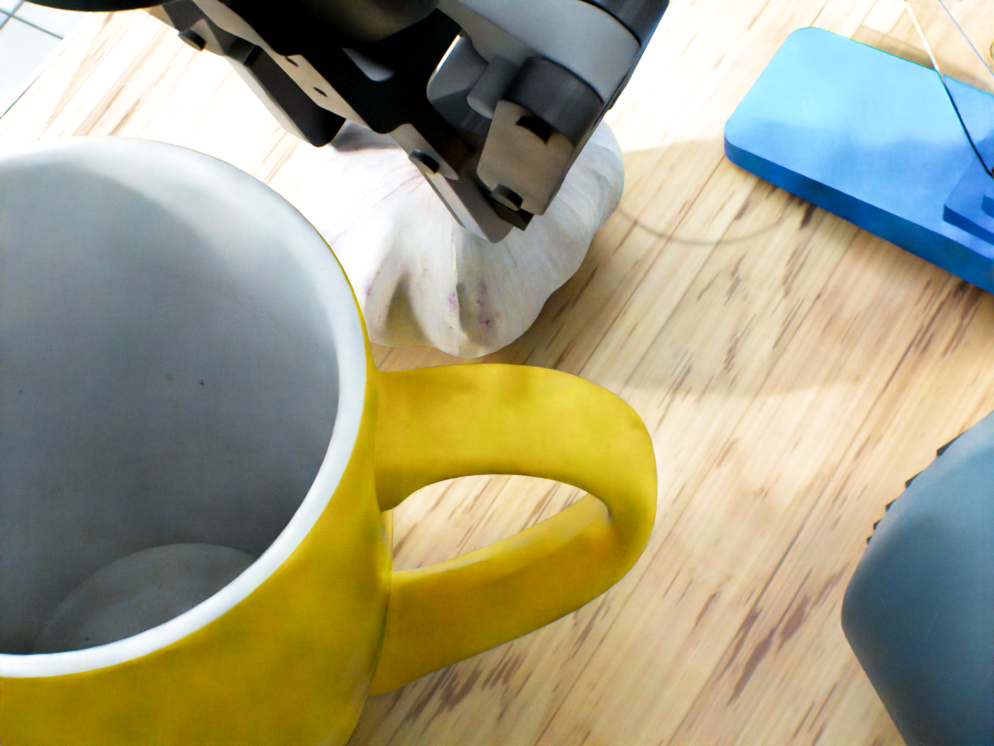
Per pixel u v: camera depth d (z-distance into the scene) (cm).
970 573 36.4
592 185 46.0
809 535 45.2
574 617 44.7
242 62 42.1
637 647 44.4
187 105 51.2
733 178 49.3
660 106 50.3
